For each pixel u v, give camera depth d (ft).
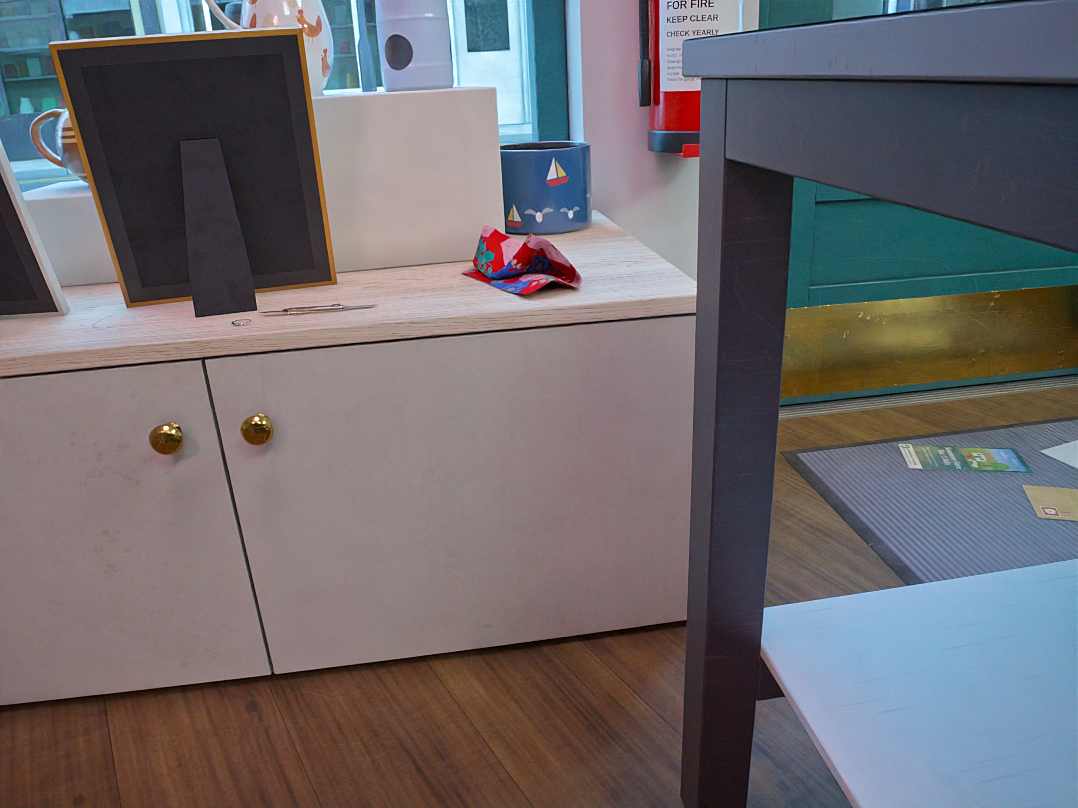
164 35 2.630
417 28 3.406
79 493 2.830
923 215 5.244
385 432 2.918
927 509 4.214
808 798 2.610
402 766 2.824
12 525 2.836
